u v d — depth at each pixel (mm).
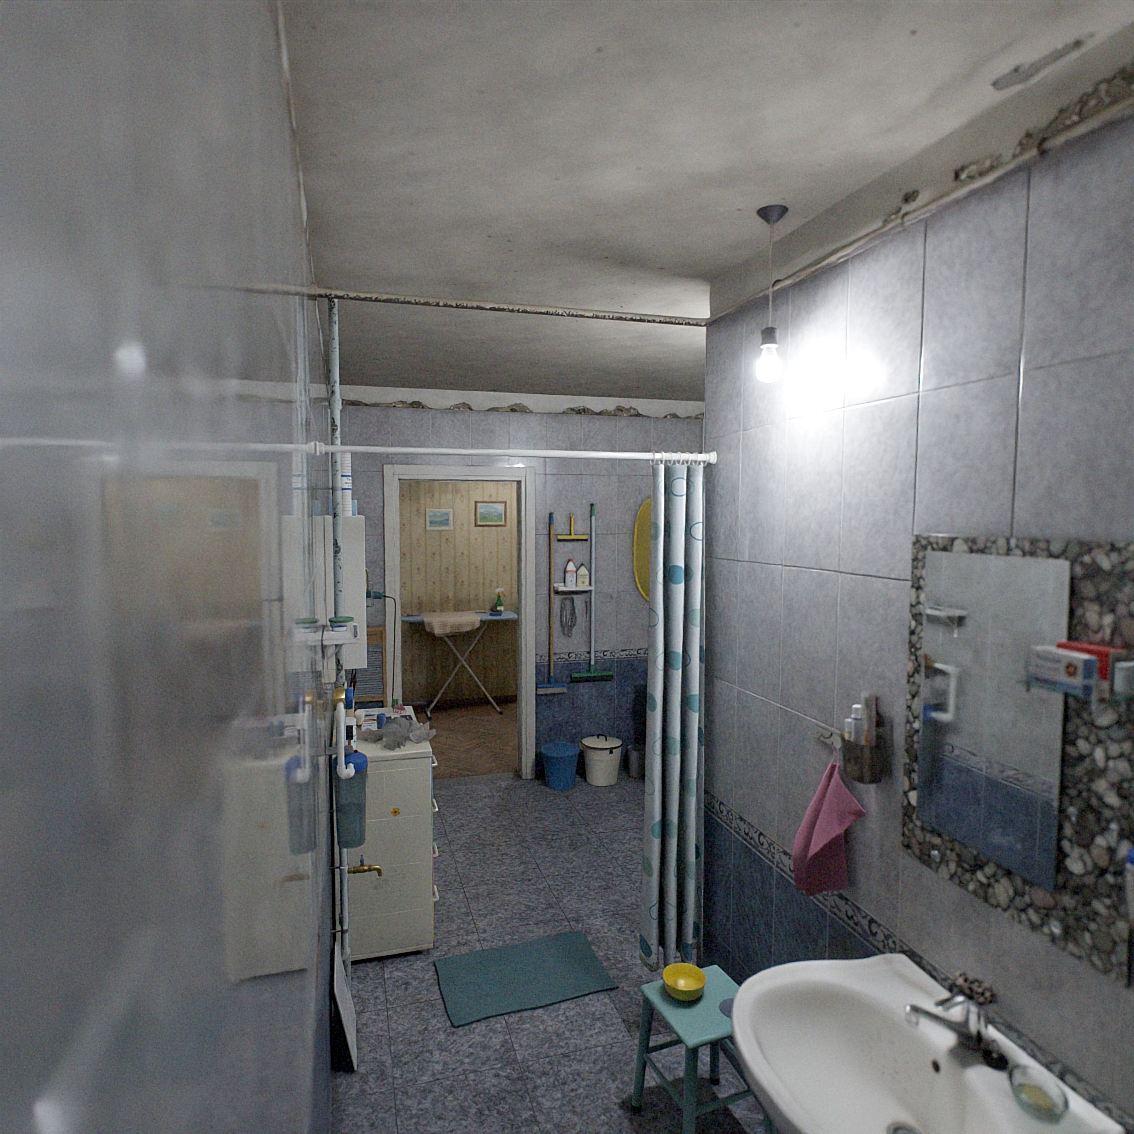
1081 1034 1288
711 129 1519
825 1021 1590
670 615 2484
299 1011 1082
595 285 2576
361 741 3152
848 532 1859
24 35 190
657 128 1517
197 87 424
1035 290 1347
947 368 1546
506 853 4023
